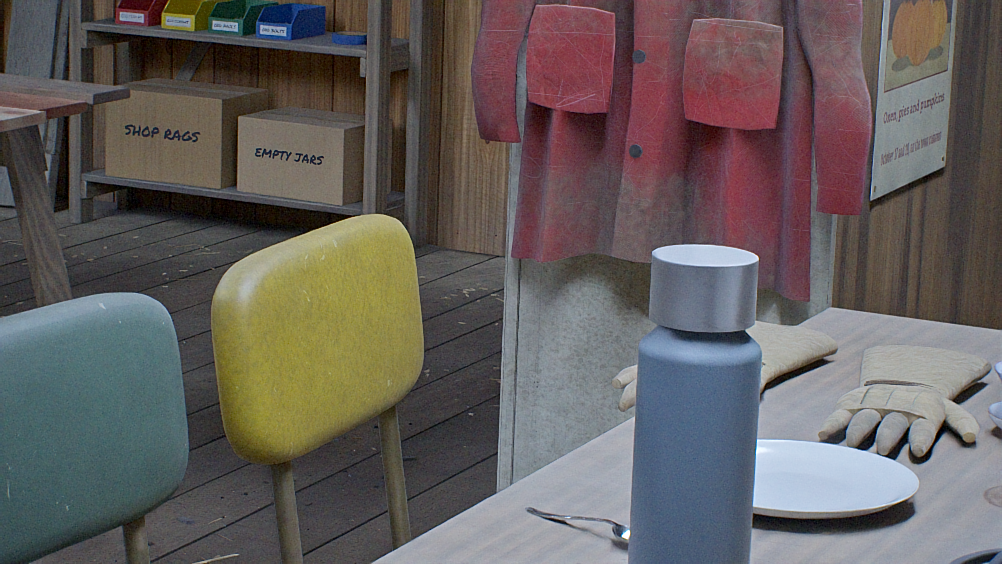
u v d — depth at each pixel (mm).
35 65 7048
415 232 6708
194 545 4241
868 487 2044
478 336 5791
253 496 4522
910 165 3055
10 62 7105
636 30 2784
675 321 1685
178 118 6732
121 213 7067
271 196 6643
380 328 2647
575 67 2830
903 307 3115
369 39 6410
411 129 6659
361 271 2613
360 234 2627
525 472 3044
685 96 2775
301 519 4402
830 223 2818
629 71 2846
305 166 6584
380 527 4374
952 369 2365
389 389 2671
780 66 2728
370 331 2625
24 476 2136
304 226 6954
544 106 2906
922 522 1983
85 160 6892
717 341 1687
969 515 2006
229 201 7049
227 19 6636
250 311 2408
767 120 2745
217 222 6991
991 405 2262
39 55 7043
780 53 2725
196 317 5871
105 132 7195
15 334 2139
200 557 4181
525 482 2051
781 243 2815
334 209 6541
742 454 1703
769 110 2742
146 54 7088
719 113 2768
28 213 4798
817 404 2328
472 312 6027
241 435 2425
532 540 1903
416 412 5122
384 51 6427
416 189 6684
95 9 7138
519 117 2968
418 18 6593
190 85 6904
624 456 2136
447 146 6715
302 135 6573
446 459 4798
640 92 2798
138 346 2271
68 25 7024
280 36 6574
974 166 3331
